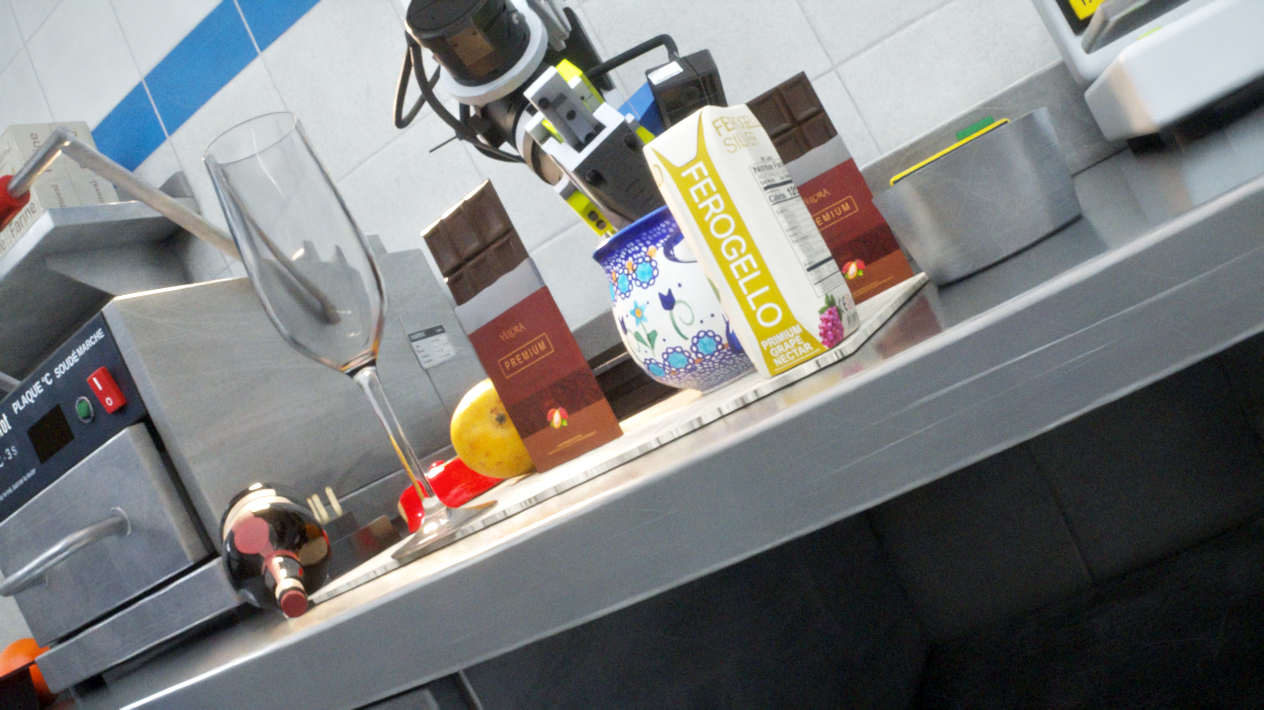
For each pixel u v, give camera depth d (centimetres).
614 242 47.1
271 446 78.9
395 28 112.6
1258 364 85.6
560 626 35.2
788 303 36.8
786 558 78.5
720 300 38.8
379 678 38.8
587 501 34.1
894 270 61.9
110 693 63.0
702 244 37.9
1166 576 86.2
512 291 52.1
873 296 62.5
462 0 55.5
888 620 93.0
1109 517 93.3
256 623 59.5
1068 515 94.8
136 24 127.6
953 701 86.3
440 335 105.9
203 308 79.0
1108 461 92.4
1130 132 60.7
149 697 45.1
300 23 117.4
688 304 45.6
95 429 74.6
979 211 40.5
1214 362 87.2
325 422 85.5
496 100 62.7
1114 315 26.6
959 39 90.8
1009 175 40.0
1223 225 25.1
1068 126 87.2
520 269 51.4
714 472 31.9
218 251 128.4
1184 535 90.8
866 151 96.0
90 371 73.6
